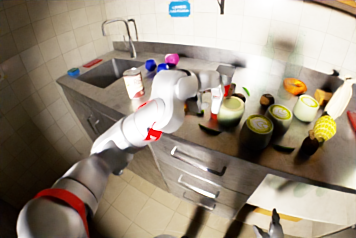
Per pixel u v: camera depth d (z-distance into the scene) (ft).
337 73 2.089
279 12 2.035
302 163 1.198
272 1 1.979
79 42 3.057
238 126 1.605
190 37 2.994
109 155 0.743
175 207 3.373
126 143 0.722
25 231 0.171
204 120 1.679
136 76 1.819
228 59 2.902
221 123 1.615
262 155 1.303
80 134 3.755
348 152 1.221
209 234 2.847
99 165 0.670
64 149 3.271
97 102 1.971
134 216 3.083
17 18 1.426
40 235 0.193
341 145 1.309
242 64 2.837
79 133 3.716
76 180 0.469
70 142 3.448
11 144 1.807
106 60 3.388
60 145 3.138
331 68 2.106
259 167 1.244
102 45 3.759
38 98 2.391
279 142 1.414
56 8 2.151
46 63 2.397
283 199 2.081
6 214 1.145
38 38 2.032
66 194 0.371
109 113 2.103
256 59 2.657
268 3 2.026
